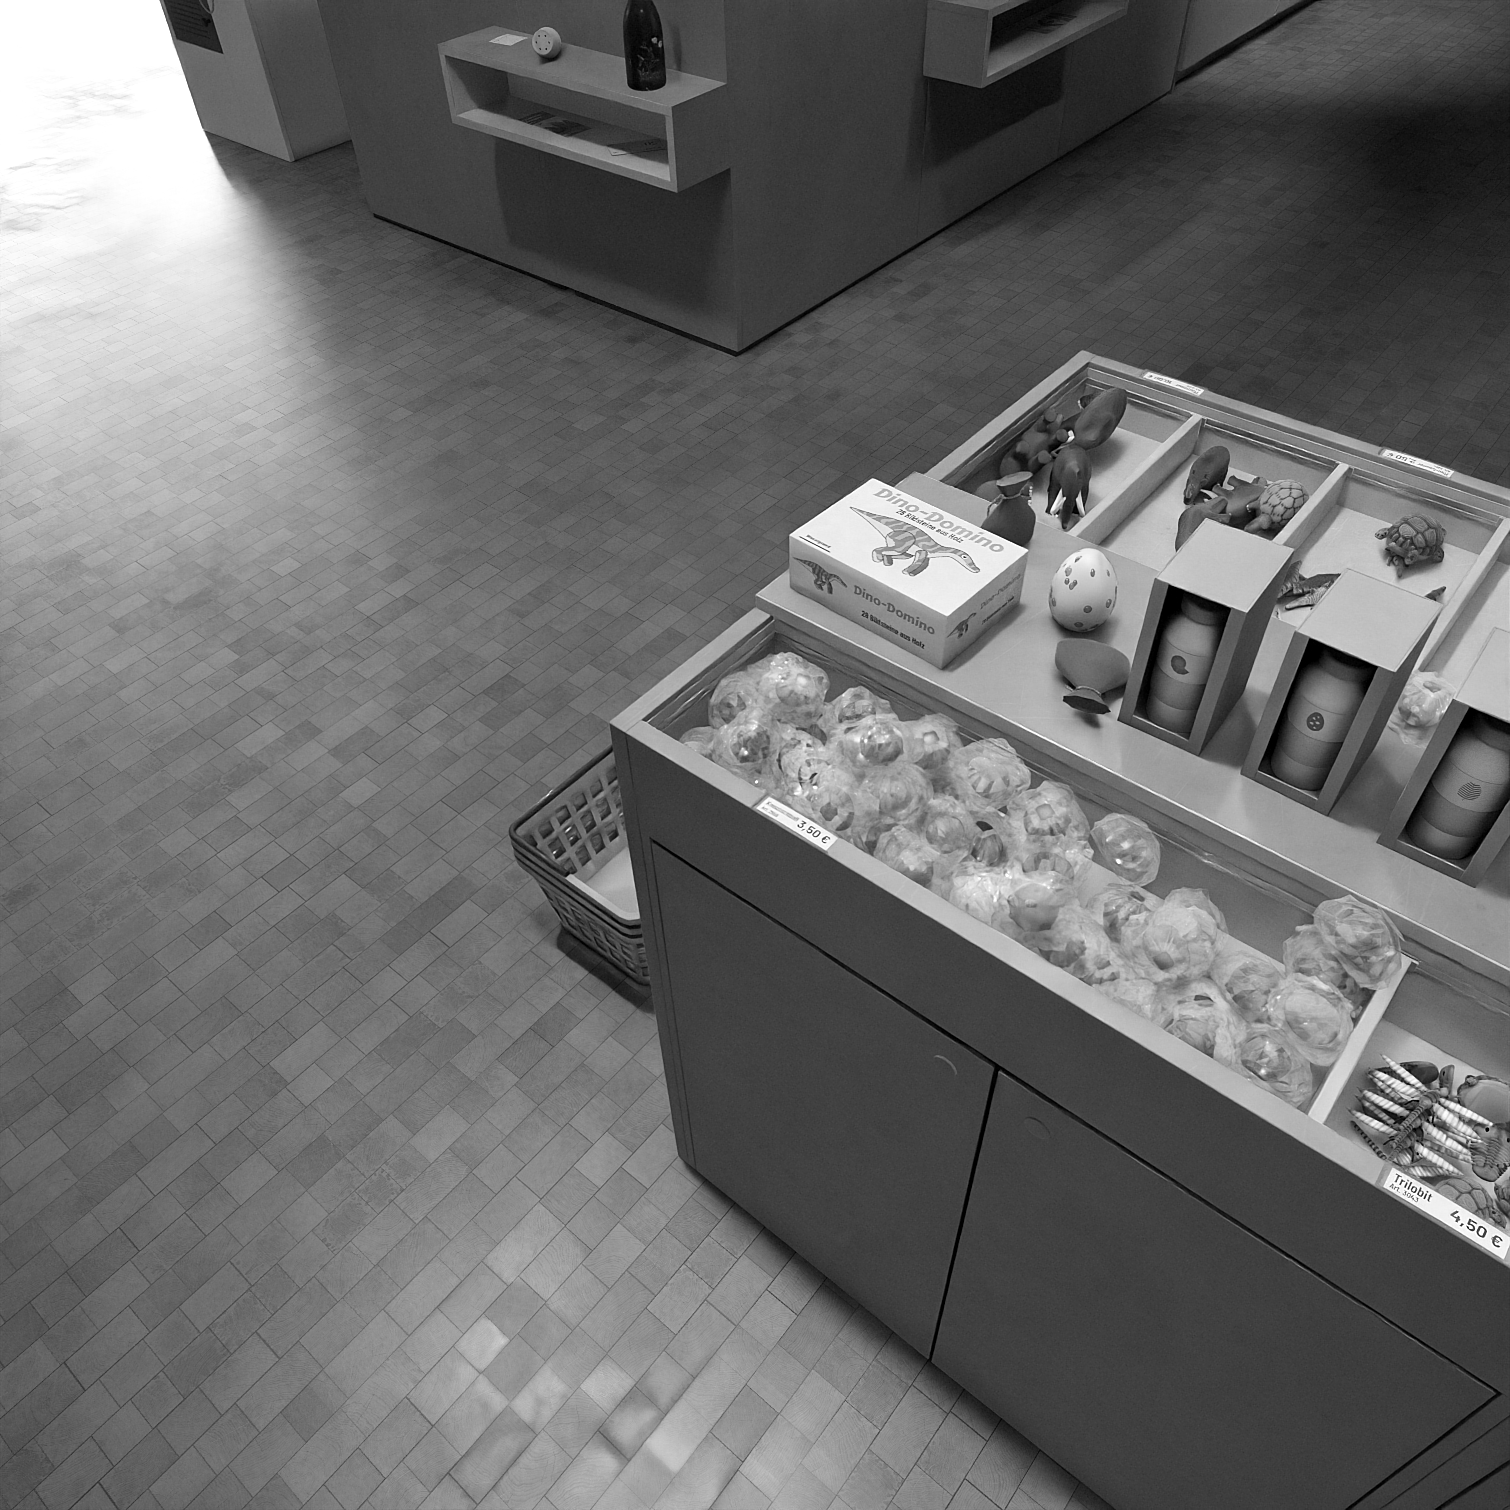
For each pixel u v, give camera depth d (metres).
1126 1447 1.302
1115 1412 1.267
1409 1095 0.910
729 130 2.995
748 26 2.888
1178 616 1.001
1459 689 0.864
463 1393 1.556
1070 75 4.159
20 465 3.140
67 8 6.159
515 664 2.542
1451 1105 0.904
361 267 3.919
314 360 3.491
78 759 2.380
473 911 2.094
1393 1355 0.889
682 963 1.332
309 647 2.598
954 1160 1.171
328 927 2.078
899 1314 1.522
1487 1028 0.936
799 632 1.213
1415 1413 0.914
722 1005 1.326
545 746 2.370
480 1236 1.697
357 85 3.833
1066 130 4.308
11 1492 1.491
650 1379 1.561
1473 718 0.890
